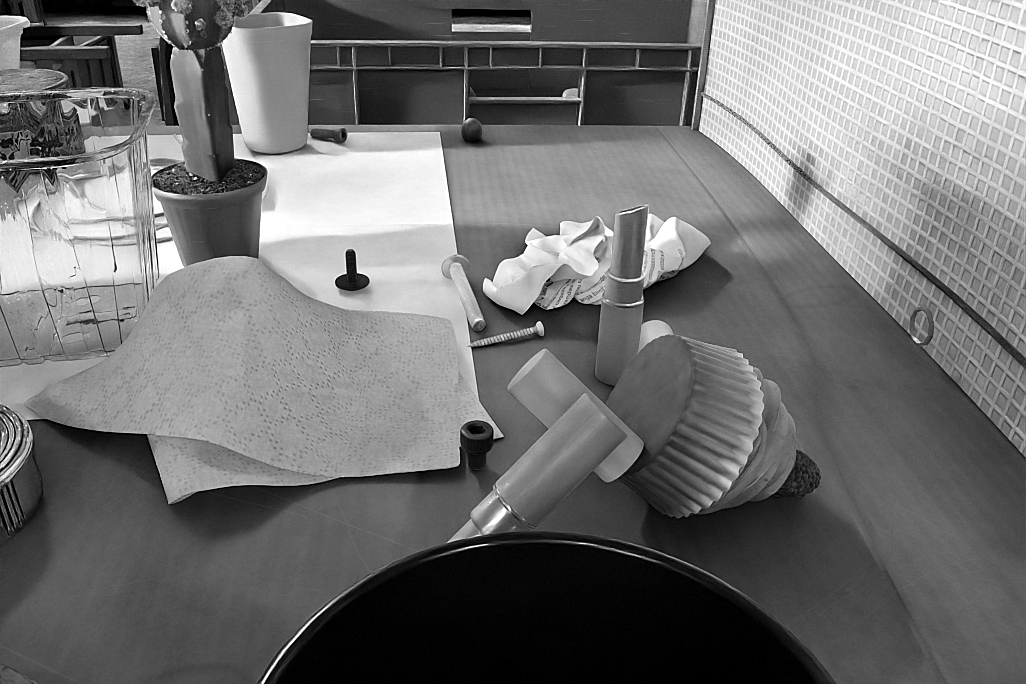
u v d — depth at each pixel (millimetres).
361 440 350
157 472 332
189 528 306
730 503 306
